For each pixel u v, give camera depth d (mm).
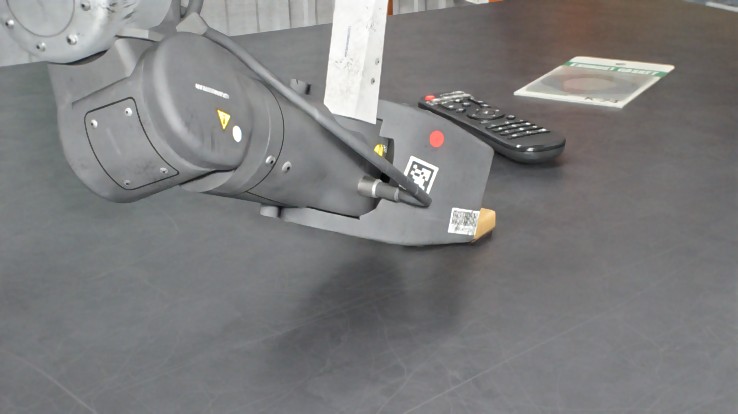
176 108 474
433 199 633
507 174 840
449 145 633
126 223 766
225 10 2894
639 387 539
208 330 609
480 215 715
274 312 628
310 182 580
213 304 640
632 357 567
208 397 541
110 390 551
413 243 631
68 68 496
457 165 639
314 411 526
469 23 1383
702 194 788
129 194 512
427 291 649
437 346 584
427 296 642
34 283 675
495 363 565
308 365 569
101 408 535
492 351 577
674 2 1476
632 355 569
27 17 477
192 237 738
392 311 625
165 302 645
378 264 688
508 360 568
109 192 509
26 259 711
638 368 556
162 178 498
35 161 904
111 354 586
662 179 820
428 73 1146
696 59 1170
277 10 2950
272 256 704
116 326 617
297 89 625
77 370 571
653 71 1118
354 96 589
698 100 1020
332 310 628
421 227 632
